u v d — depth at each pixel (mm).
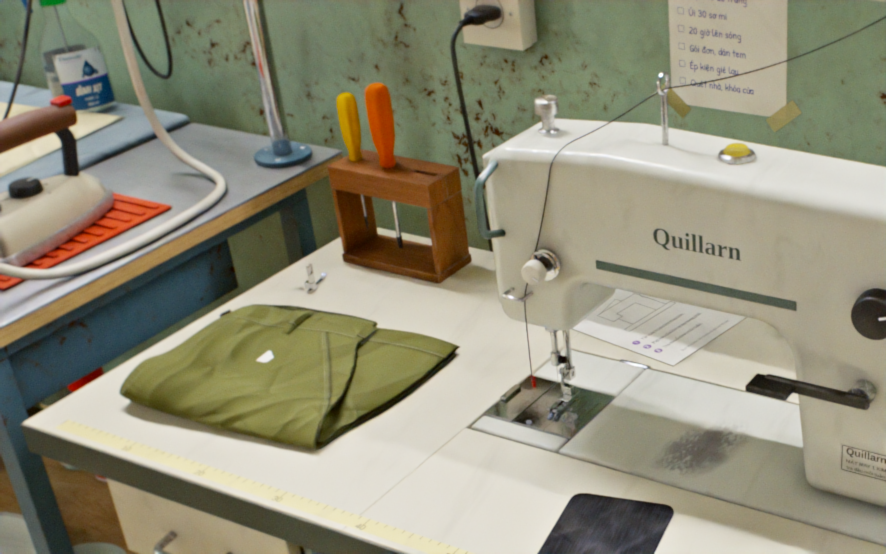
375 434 1362
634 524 1215
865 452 1193
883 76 1460
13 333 1441
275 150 1798
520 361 1479
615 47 1605
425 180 1596
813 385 1160
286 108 1916
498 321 1560
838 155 1532
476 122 1762
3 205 1546
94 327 1643
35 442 1408
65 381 1623
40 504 1572
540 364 1472
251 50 1894
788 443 1320
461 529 1221
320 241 2017
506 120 1737
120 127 1907
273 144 1795
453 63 1582
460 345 1514
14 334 1443
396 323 1565
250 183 1742
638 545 1189
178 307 1754
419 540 1208
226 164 1803
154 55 1994
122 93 2069
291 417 1350
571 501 1249
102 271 1531
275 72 1750
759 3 1488
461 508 1248
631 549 1184
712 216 1150
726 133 1589
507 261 1288
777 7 1480
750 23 1505
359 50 1799
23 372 1567
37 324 1465
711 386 1417
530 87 1693
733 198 1131
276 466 1319
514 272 1291
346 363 1458
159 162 1818
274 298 1631
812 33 1475
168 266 1661
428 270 1655
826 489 1239
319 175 1804
